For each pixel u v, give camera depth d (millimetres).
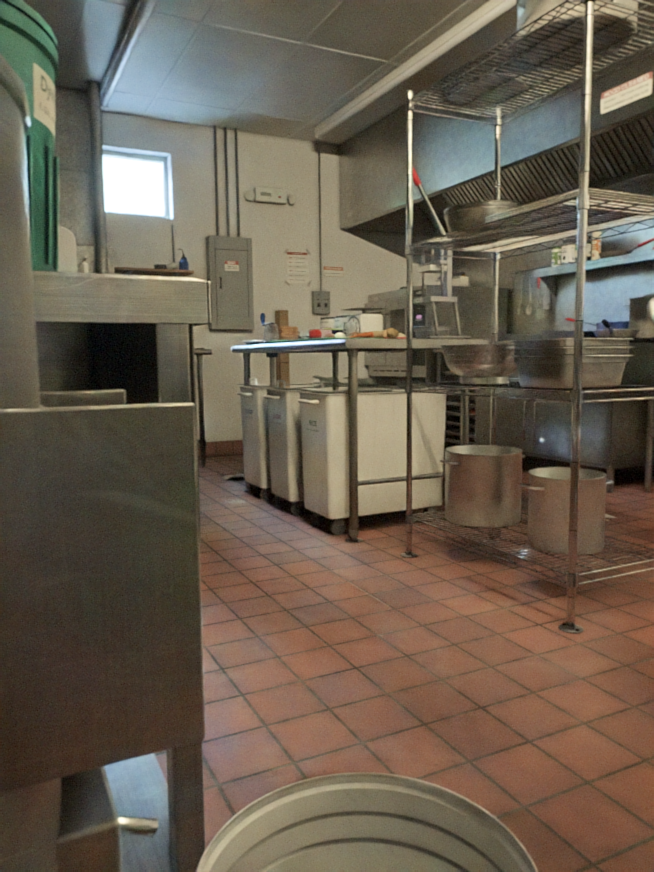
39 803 379
